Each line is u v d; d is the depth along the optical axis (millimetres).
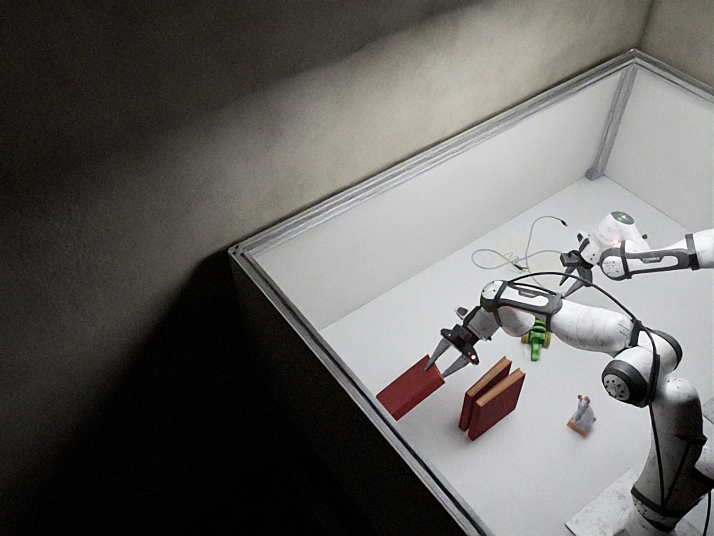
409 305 2515
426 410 2216
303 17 1666
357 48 1837
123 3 1371
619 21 2586
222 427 2547
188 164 1715
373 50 1878
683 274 2593
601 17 2492
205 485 2725
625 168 2881
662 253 1891
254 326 2046
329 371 1627
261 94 1727
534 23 2261
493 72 2281
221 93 1649
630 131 2774
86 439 2102
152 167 1652
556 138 2638
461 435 2154
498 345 2386
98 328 1856
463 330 1910
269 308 1814
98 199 1610
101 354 1923
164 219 1772
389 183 2102
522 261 2653
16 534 2165
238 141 1771
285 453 2760
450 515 1387
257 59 1655
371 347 2390
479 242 2728
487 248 2704
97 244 1686
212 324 2150
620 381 1541
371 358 2358
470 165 2389
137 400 2143
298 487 2741
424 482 1435
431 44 2010
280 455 2749
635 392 1532
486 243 2723
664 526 1741
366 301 2518
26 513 2134
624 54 2562
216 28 1535
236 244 1921
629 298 2519
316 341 1699
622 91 2669
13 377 1773
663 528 1742
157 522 2663
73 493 2222
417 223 2408
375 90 1978
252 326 2068
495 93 2361
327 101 1884
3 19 1251
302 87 1798
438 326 2447
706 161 2549
